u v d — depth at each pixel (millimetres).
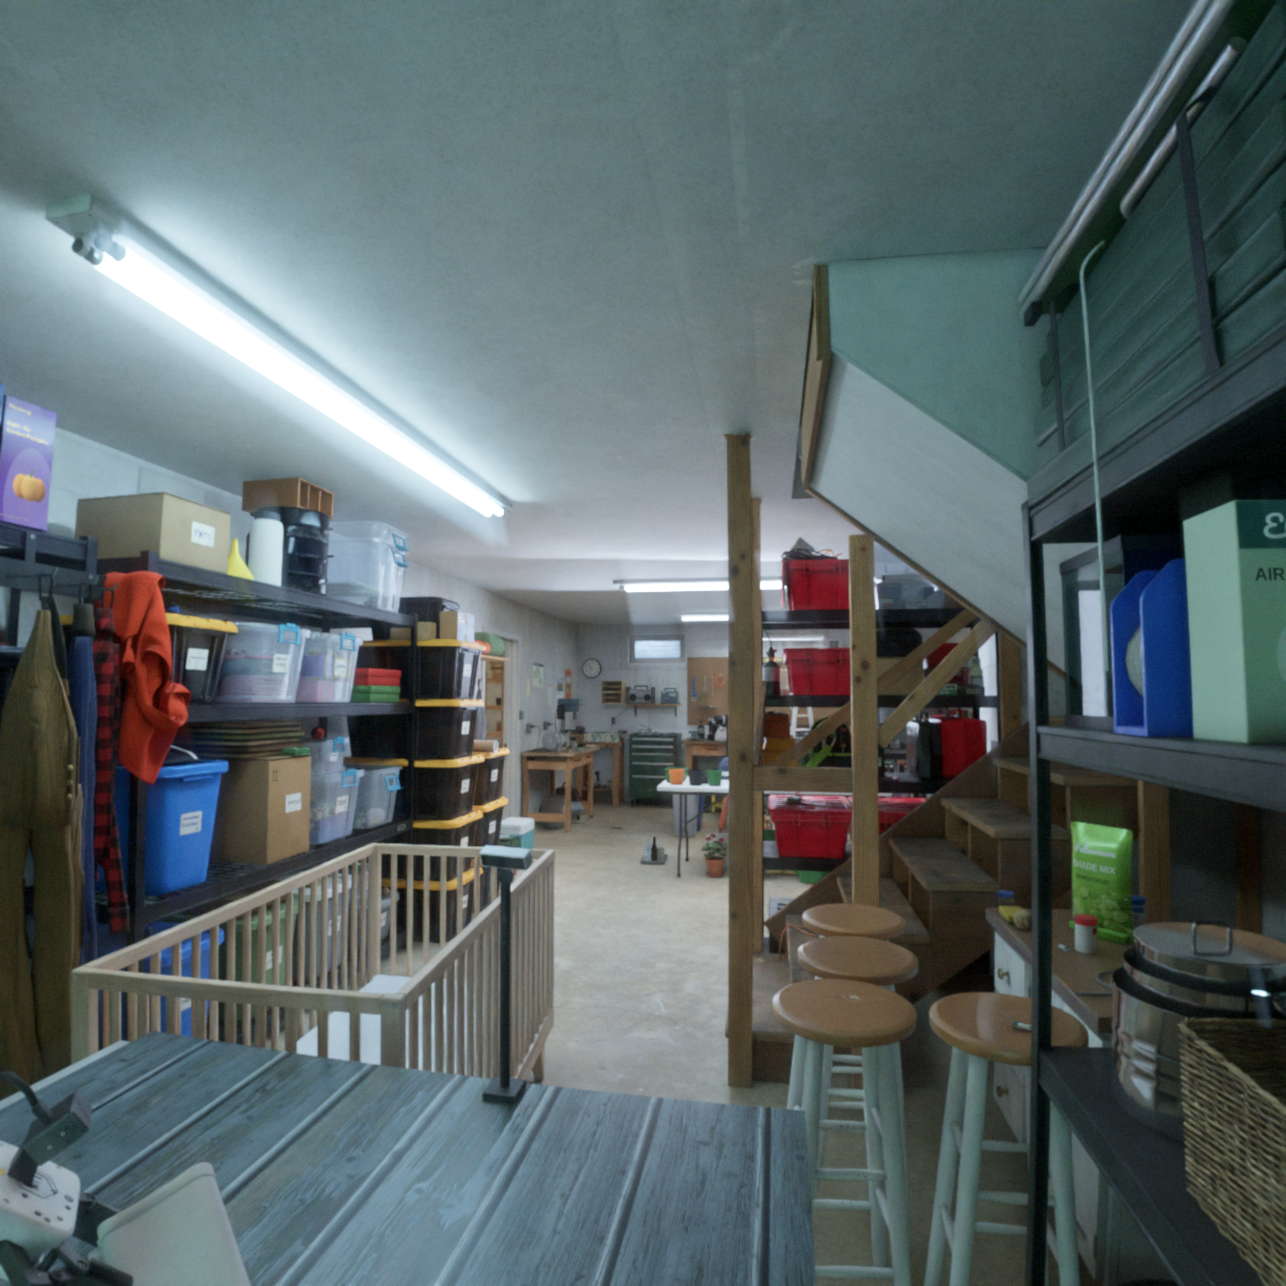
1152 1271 1507
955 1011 1632
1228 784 806
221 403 2522
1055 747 1335
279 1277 814
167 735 2291
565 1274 838
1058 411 1279
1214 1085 874
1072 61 1102
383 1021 1418
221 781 3049
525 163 1373
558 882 5734
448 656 4352
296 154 1333
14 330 1954
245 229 1556
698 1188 1001
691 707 10103
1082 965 1890
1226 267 783
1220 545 866
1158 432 952
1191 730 979
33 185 1375
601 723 10335
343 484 3536
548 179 1419
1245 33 777
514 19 1057
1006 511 1779
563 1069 2808
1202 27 774
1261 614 825
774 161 1364
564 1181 1016
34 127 1222
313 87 1176
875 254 1658
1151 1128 1094
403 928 4191
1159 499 1293
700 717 10071
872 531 2733
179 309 1748
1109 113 1204
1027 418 1593
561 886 5613
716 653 10114
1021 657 3530
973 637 2652
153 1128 1102
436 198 1472
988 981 3520
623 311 1933
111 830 2090
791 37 1085
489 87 1188
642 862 6375
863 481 2312
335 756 3626
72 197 1419
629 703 10121
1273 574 825
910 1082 2690
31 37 1036
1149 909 2462
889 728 2683
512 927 2248
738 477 2839
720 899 5266
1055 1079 1290
